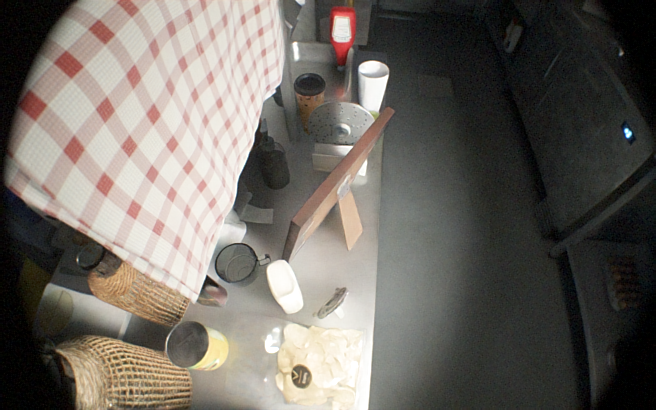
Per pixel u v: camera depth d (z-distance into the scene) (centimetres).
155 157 22.2
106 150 17.2
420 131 212.2
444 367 129.6
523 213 175.0
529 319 140.5
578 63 139.5
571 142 145.1
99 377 29.7
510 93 240.2
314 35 107.1
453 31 297.1
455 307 144.7
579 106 139.3
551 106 164.8
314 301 59.1
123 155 18.8
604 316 120.7
